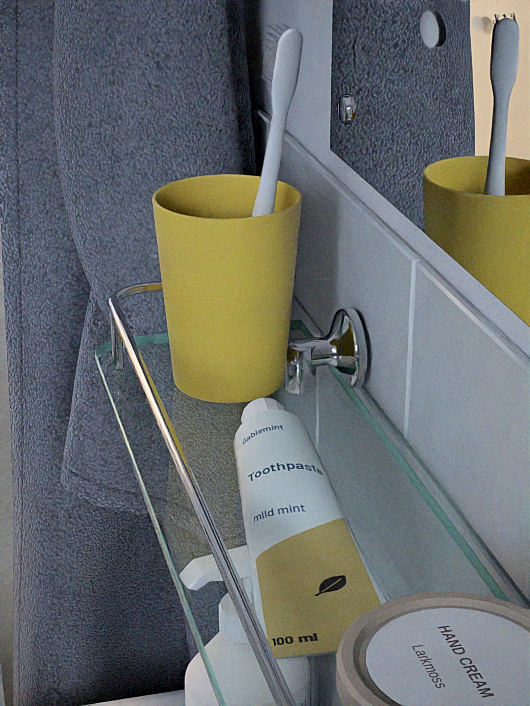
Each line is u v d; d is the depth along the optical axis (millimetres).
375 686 413
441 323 621
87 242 826
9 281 932
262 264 657
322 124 787
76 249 902
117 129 804
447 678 416
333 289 781
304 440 596
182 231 650
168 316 688
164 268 674
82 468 902
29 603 999
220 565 492
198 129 812
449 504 637
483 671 419
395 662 423
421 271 639
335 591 525
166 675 1071
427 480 661
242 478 583
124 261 826
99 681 1014
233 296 660
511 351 551
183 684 1076
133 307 835
